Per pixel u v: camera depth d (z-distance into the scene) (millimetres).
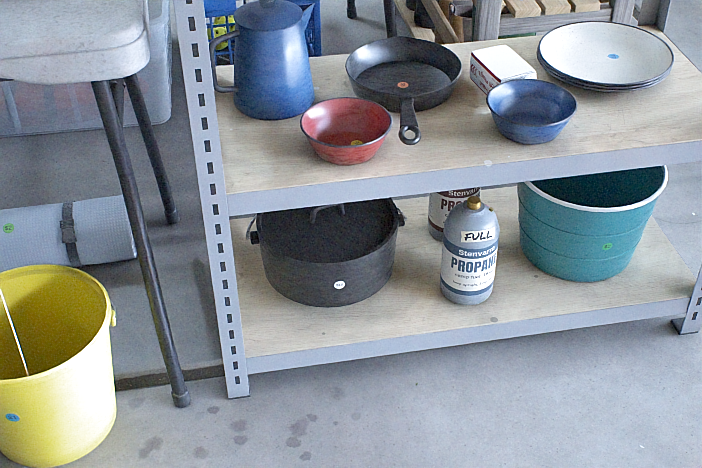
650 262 1789
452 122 1529
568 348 1752
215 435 1601
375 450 1573
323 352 1631
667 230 2022
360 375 1705
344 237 1638
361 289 1643
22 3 1240
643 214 1649
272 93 1511
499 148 1469
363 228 1658
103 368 1508
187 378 1713
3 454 1575
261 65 1486
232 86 1534
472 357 1737
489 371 1709
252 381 1696
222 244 1437
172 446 1584
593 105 1565
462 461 1554
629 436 1590
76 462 1560
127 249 1894
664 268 1775
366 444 1583
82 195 2143
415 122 1456
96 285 1553
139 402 1660
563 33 1704
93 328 1617
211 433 1605
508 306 1698
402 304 1705
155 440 1594
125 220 1877
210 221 1405
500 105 1524
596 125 1517
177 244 2002
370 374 1706
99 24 1189
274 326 1665
